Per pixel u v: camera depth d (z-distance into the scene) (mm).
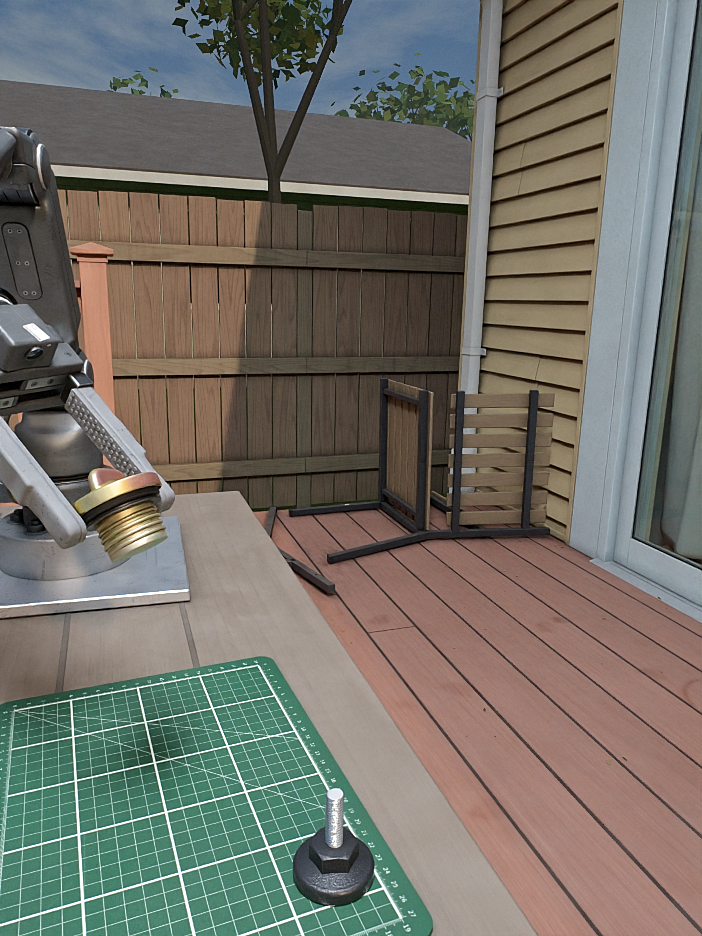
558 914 1013
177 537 878
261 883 375
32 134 596
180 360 3823
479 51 2957
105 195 3556
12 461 378
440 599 2083
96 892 367
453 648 1785
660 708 1537
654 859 1117
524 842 1147
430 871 389
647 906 1030
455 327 4346
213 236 3767
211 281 3818
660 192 2098
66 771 460
